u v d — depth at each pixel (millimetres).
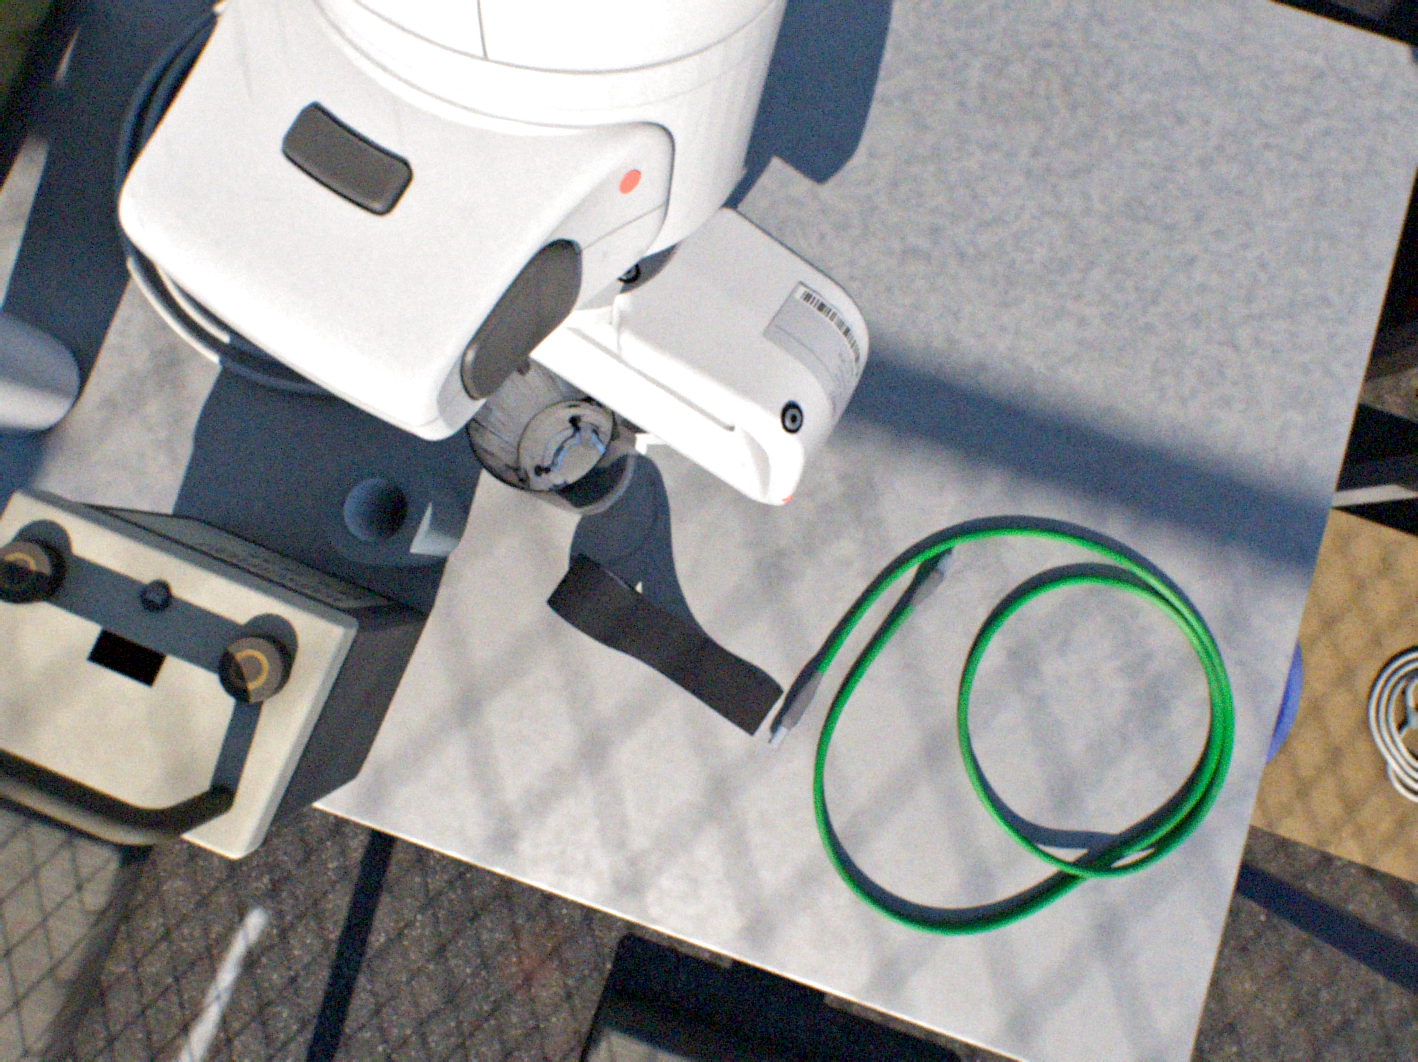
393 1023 1053
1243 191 390
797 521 369
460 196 104
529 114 102
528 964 1063
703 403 174
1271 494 373
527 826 352
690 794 355
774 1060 1035
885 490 371
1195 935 350
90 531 268
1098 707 361
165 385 373
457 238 104
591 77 97
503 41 91
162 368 374
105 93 389
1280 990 1069
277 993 1055
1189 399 377
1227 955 1073
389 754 355
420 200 104
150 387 373
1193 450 375
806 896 350
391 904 1069
